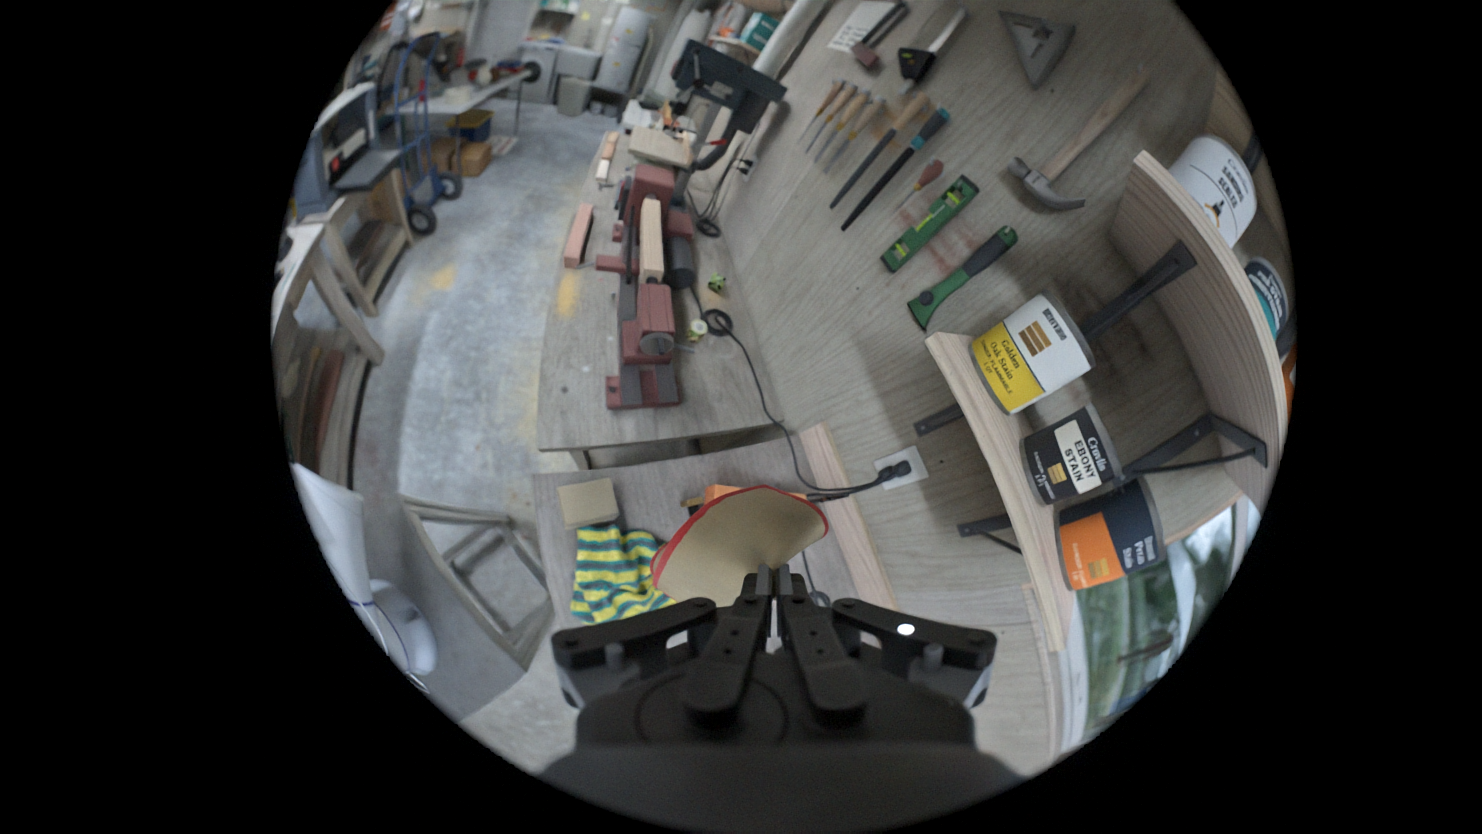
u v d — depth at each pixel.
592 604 0.251
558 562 0.290
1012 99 0.312
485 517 0.504
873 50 0.548
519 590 0.550
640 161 1.138
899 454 0.508
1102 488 0.217
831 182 0.692
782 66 0.918
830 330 0.686
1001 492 0.197
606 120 2.975
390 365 0.573
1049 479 0.189
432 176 0.890
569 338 0.583
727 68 0.669
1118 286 0.227
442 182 0.977
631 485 0.445
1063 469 0.180
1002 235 0.342
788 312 0.822
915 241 0.471
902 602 0.440
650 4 2.136
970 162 0.401
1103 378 0.244
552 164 1.938
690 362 0.752
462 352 0.892
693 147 0.882
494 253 1.237
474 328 0.985
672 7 2.289
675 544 0.129
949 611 0.354
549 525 0.319
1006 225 0.363
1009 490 0.191
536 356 1.154
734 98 0.782
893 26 0.483
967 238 0.421
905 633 0.051
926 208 0.482
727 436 1.020
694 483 0.516
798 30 0.733
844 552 0.571
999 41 0.292
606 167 1.011
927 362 0.482
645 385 0.572
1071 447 0.181
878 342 0.573
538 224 1.551
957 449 0.420
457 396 0.791
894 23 0.479
